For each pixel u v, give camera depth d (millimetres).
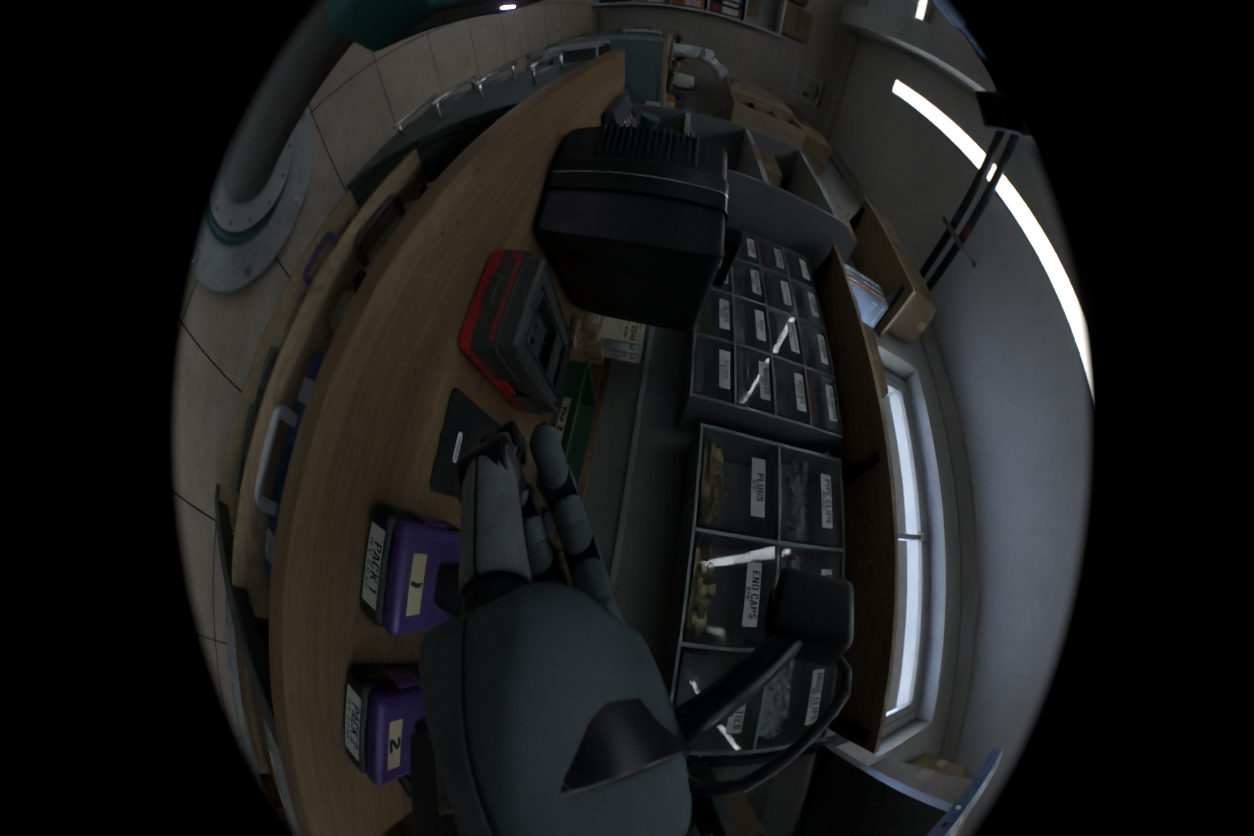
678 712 52
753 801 426
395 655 154
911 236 1017
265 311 215
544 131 279
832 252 761
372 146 418
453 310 214
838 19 777
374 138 410
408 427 179
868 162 1321
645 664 52
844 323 706
